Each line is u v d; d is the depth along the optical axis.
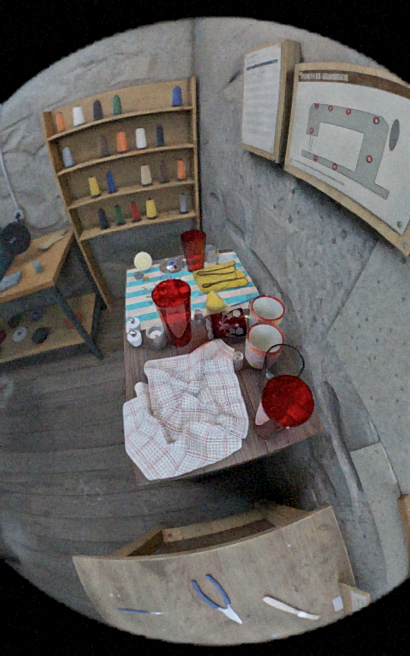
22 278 1.009
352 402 0.407
